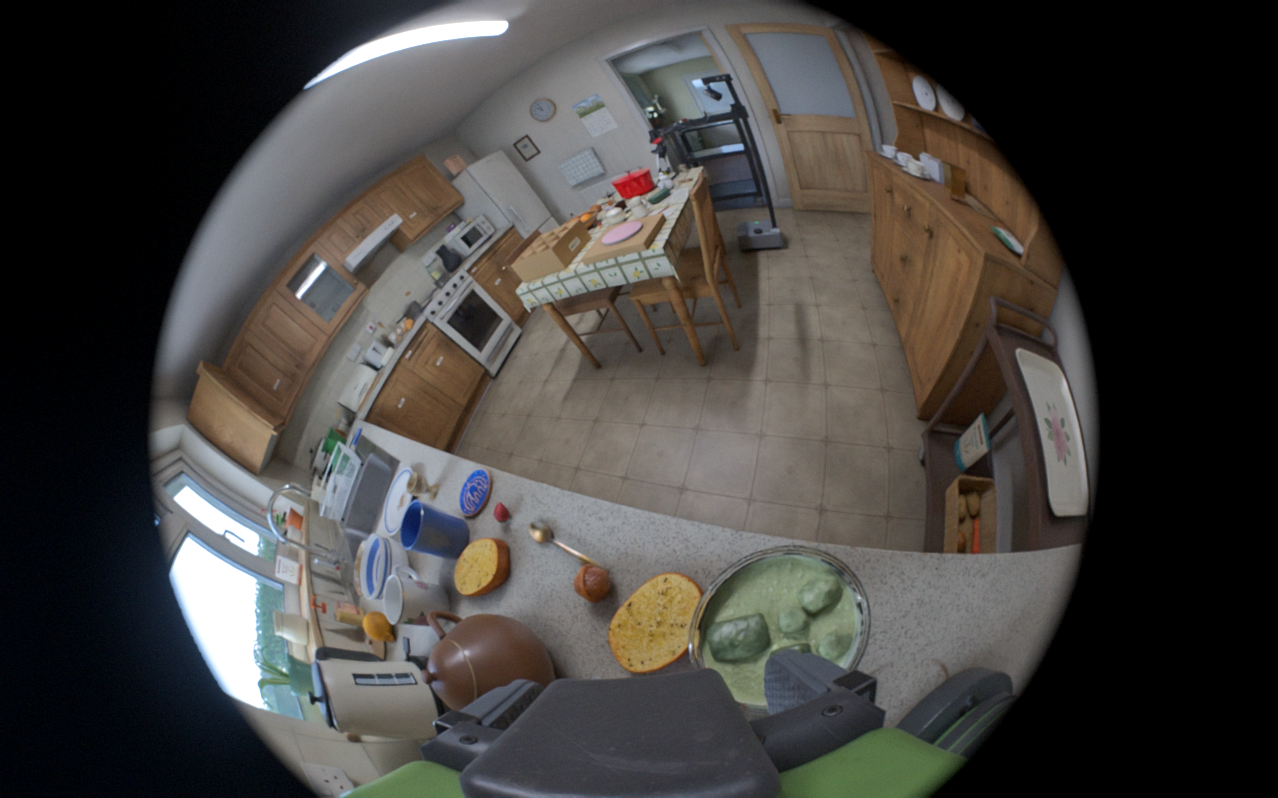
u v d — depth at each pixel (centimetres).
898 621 14.0
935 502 61.4
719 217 228.0
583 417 173.0
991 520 39.0
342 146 46.0
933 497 62.6
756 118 121.8
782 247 166.7
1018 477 31.8
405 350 170.1
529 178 238.6
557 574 31.8
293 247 86.9
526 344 251.8
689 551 26.9
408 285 200.6
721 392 139.2
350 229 115.9
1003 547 33.0
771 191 187.0
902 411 90.6
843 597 10.8
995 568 8.8
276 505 74.5
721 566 24.8
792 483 104.7
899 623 13.8
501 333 240.4
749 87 92.9
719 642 12.1
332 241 106.9
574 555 30.8
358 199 108.4
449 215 212.1
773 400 124.5
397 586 34.1
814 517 94.5
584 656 25.5
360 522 85.0
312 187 54.6
